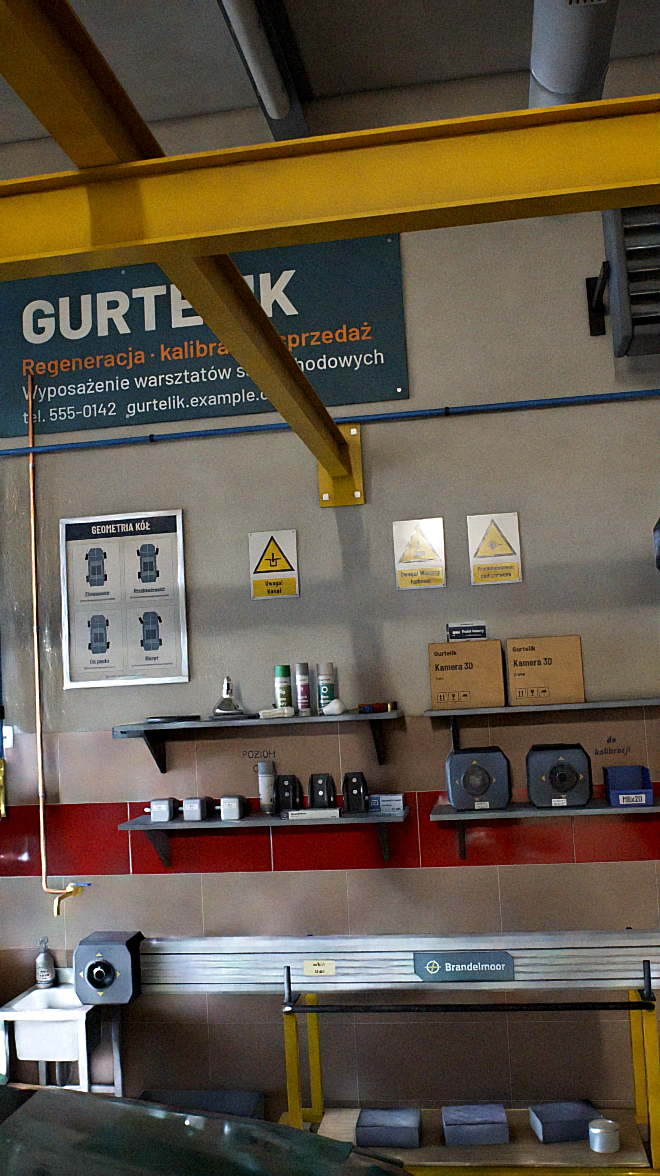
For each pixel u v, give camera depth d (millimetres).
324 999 4146
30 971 4349
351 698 4231
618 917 3993
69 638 4436
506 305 4260
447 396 4268
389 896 4138
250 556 4342
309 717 3945
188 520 4401
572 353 4201
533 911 4046
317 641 4272
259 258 4433
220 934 4234
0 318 4604
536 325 4233
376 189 1622
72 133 1562
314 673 4263
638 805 3760
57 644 4450
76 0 3725
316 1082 3948
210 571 4368
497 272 4277
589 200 1566
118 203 1690
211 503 4391
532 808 3871
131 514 4431
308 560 4305
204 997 4223
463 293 4292
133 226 1682
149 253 1677
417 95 4394
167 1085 4218
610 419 4156
